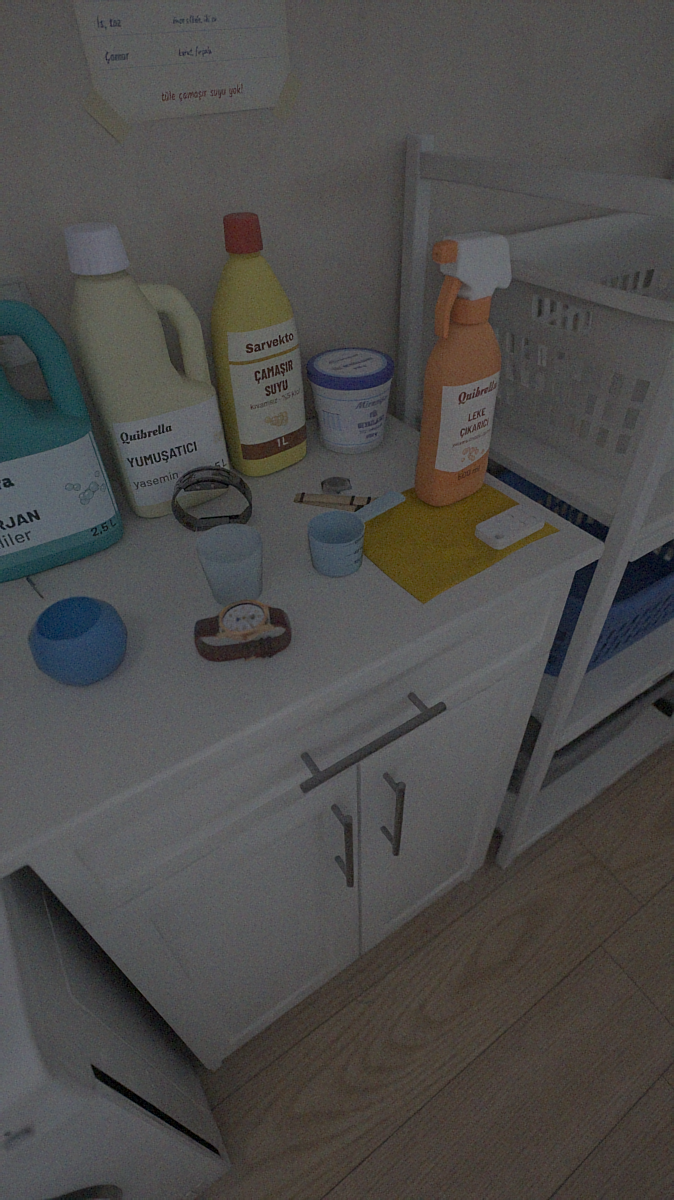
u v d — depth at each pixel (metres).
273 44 0.606
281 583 0.599
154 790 0.445
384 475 0.747
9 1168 0.440
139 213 0.625
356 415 0.744
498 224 0.879
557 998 1.097
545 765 1.004
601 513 0.721
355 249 0.779
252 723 0.474
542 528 0.653
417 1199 0.910
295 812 0.620
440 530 0.657
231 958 0.747
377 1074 1.022
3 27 0.498
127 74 0.557
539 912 1.207
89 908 0.512
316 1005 1.099
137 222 0.629
